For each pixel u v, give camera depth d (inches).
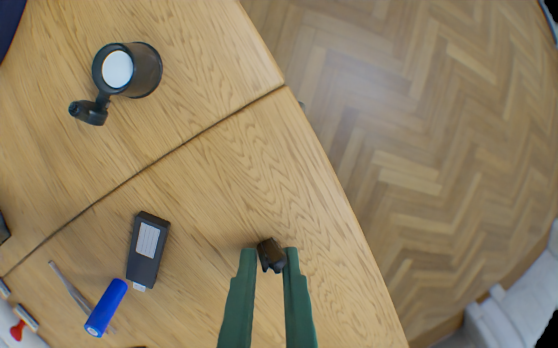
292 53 38.35
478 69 38.21
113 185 7.19
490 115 41.20
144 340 9.80
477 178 45.83
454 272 54.79
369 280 8.51
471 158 44.29
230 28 5.85
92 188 7.21
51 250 8.12
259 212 7.49
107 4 5.45
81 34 5.68
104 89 5.10
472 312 57.45
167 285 8.48
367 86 40.01
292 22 36.72
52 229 7.77
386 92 40.29
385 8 35.54
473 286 57.83
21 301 9.76
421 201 47.20
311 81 39.81
